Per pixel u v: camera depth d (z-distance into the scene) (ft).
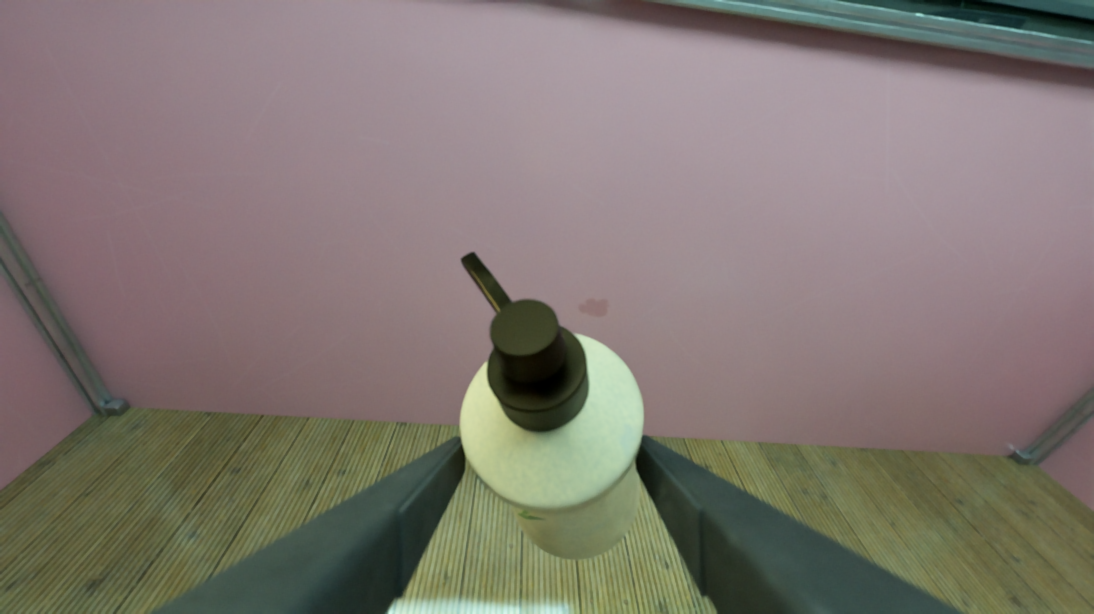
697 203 1.606
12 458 1.684
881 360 2.071
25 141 1.408
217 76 1.327
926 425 2.344
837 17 1.259
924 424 2.339
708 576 0.285
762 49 1.340
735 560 0.244
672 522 0.358
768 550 0.230
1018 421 2.353
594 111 1.420
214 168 1.476
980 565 1.879
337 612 0.210
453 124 1.426
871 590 0.193
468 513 1.801
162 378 1.974
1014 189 1.620
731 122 1.454
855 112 1.451
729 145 1.495
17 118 1.371
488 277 0.407
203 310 1.784
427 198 1.559
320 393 2.059
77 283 1.696
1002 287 1.863
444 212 1.590
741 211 1.630
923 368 2.110
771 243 1.708
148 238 1.605
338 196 1.544
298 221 1.589
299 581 0.203
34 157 1.436
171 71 1.316
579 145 1.477
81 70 1.306
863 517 2.022
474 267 0.420
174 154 1.447
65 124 1.385
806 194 1.602
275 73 1.328
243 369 1.962
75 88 1.331
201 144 1.433
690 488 0.332
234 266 1.680
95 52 1.282
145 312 1.779
